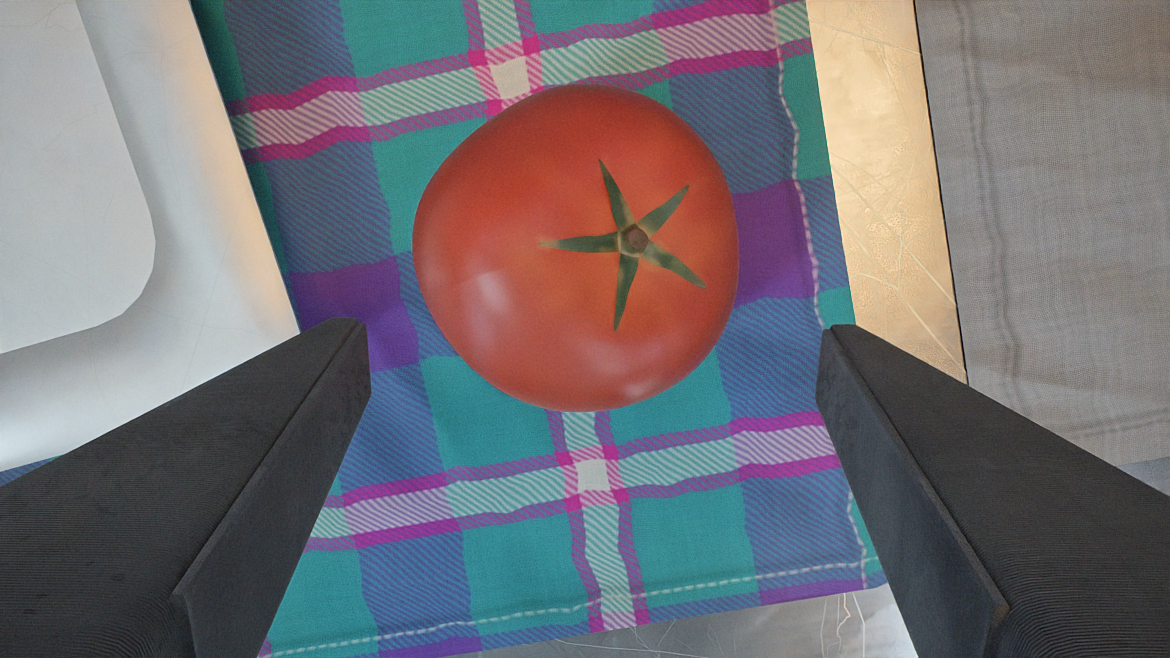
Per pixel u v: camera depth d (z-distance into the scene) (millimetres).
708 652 248
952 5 220
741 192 229
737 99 225
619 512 243
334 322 142
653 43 224
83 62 214
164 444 104
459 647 251
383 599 249
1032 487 98
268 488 102
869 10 222
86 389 219
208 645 86
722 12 223
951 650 91
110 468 99
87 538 87
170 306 217
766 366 235
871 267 231
